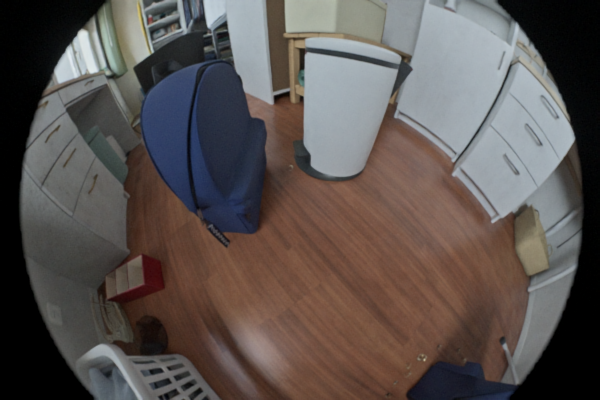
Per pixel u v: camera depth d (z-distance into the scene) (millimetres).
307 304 358
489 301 263
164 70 158
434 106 576
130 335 213
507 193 316
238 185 305
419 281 369
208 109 185
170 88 141
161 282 346
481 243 404
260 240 447
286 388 229
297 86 769
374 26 384
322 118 387
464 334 233
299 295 371
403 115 827
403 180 568
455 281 348
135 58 724
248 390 215
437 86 484
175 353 240
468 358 165
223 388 207
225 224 385
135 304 291
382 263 408
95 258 233
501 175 326
